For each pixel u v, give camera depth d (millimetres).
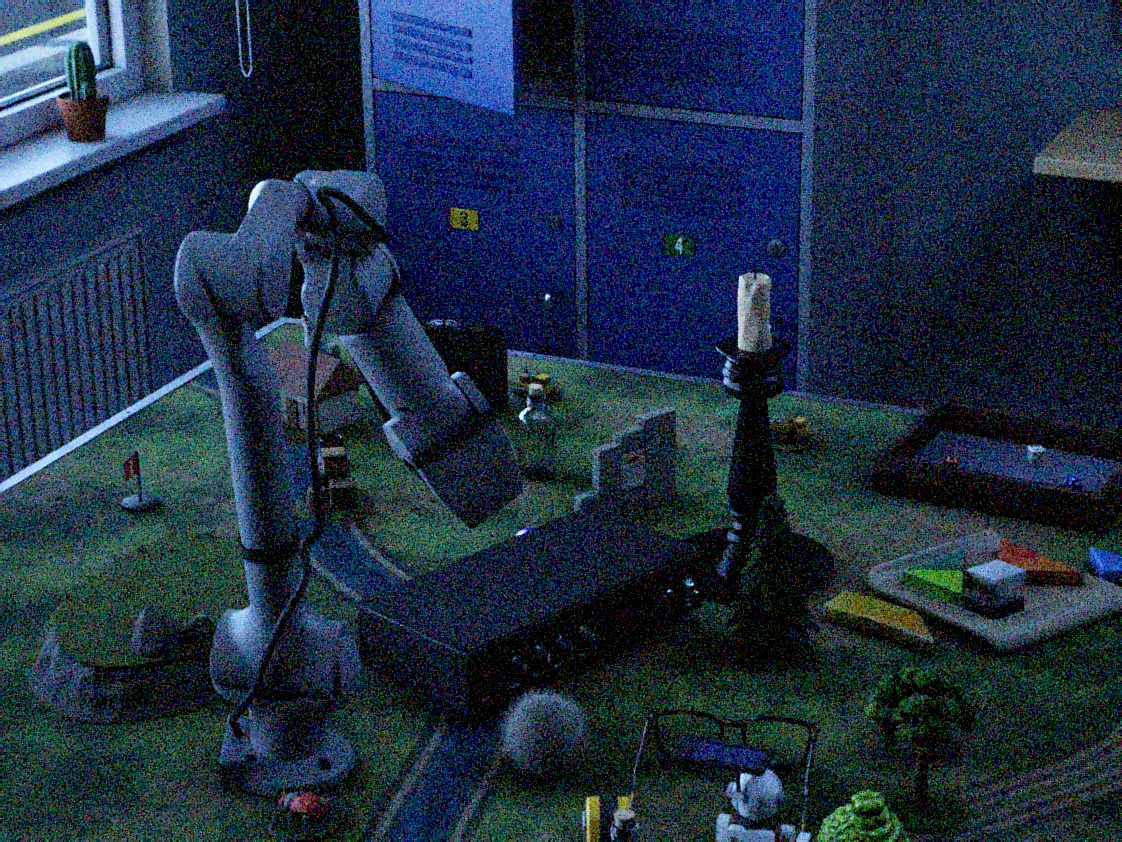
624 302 4119
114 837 2009
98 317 4107
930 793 2051
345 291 2108
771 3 3833
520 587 2259
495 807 2046
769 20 3844
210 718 2195
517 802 2053
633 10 3934
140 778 2098
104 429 2837
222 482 2692
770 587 2252
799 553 2495
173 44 4280
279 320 3181
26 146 3988
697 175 3985
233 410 1938
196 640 2232
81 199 4097
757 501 2416
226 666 2057
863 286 4233
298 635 2038
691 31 3905
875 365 4367
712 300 4050
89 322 4077
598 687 2240
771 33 3850
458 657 2150
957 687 1985
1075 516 2542
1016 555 2423
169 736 2165
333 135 4783
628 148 4020
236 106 4494
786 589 2254
